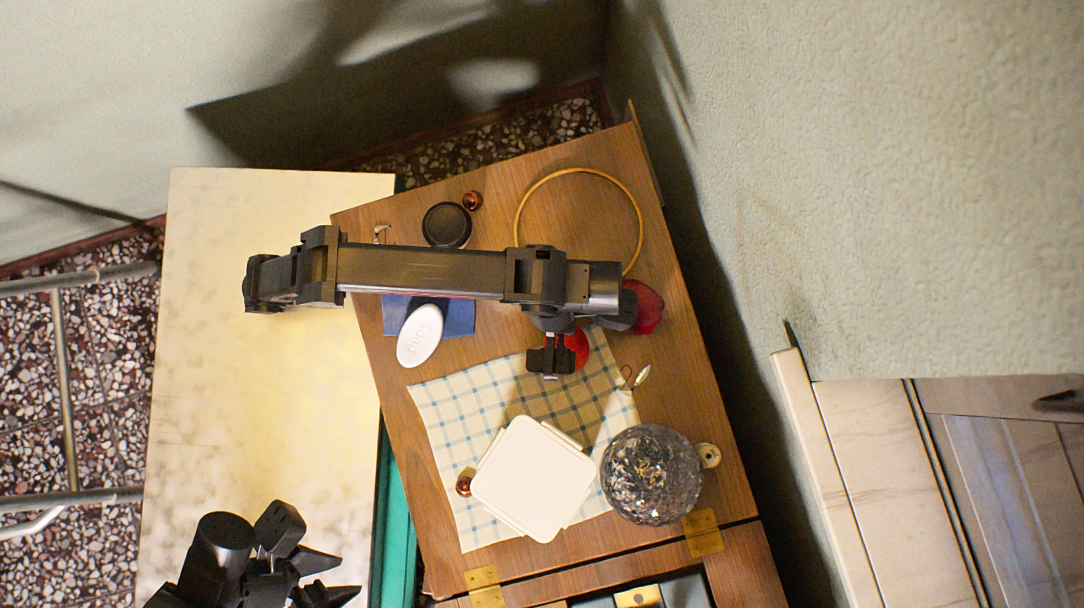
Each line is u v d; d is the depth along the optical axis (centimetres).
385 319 153.9
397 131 221.1
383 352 153.6
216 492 160.8
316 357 160.4
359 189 161.9
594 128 227.9
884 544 114.6
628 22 166.9
